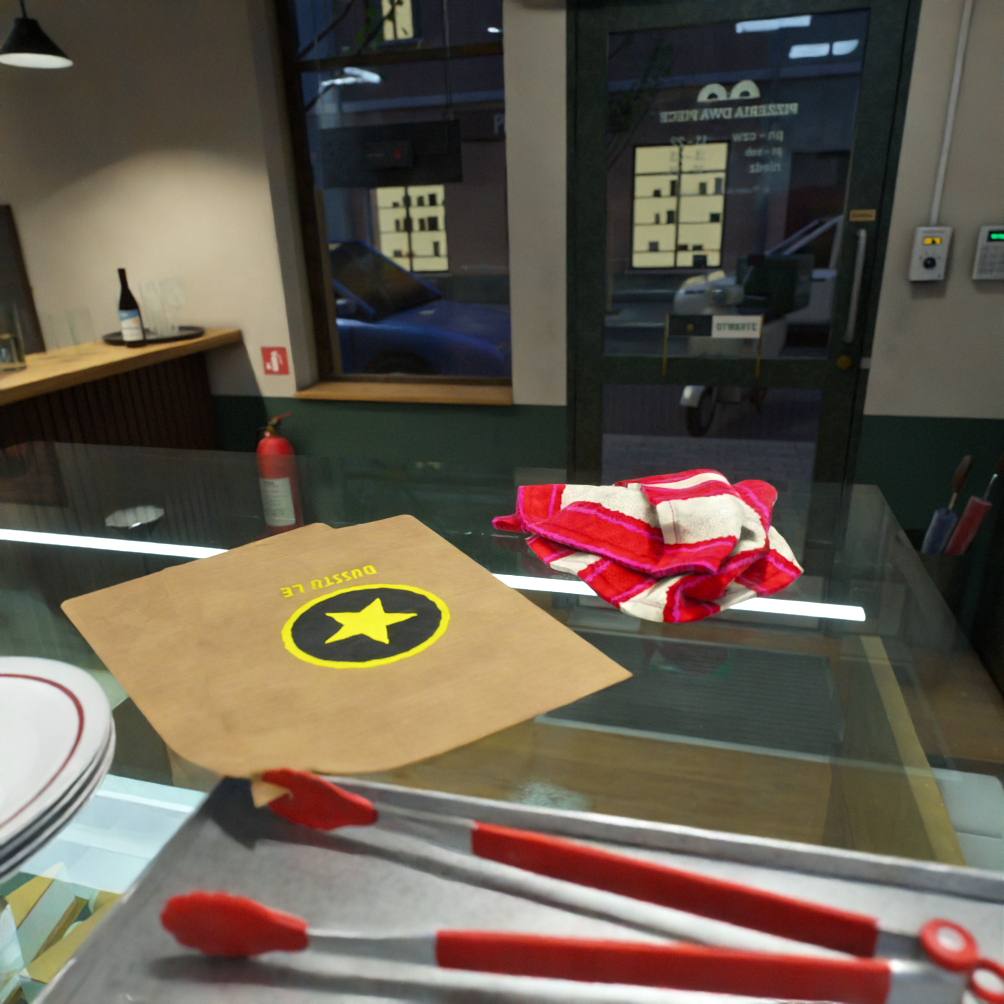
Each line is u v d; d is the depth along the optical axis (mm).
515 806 317
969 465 2066
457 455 2928
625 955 240
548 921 277
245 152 2724
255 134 2692
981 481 2466
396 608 507
